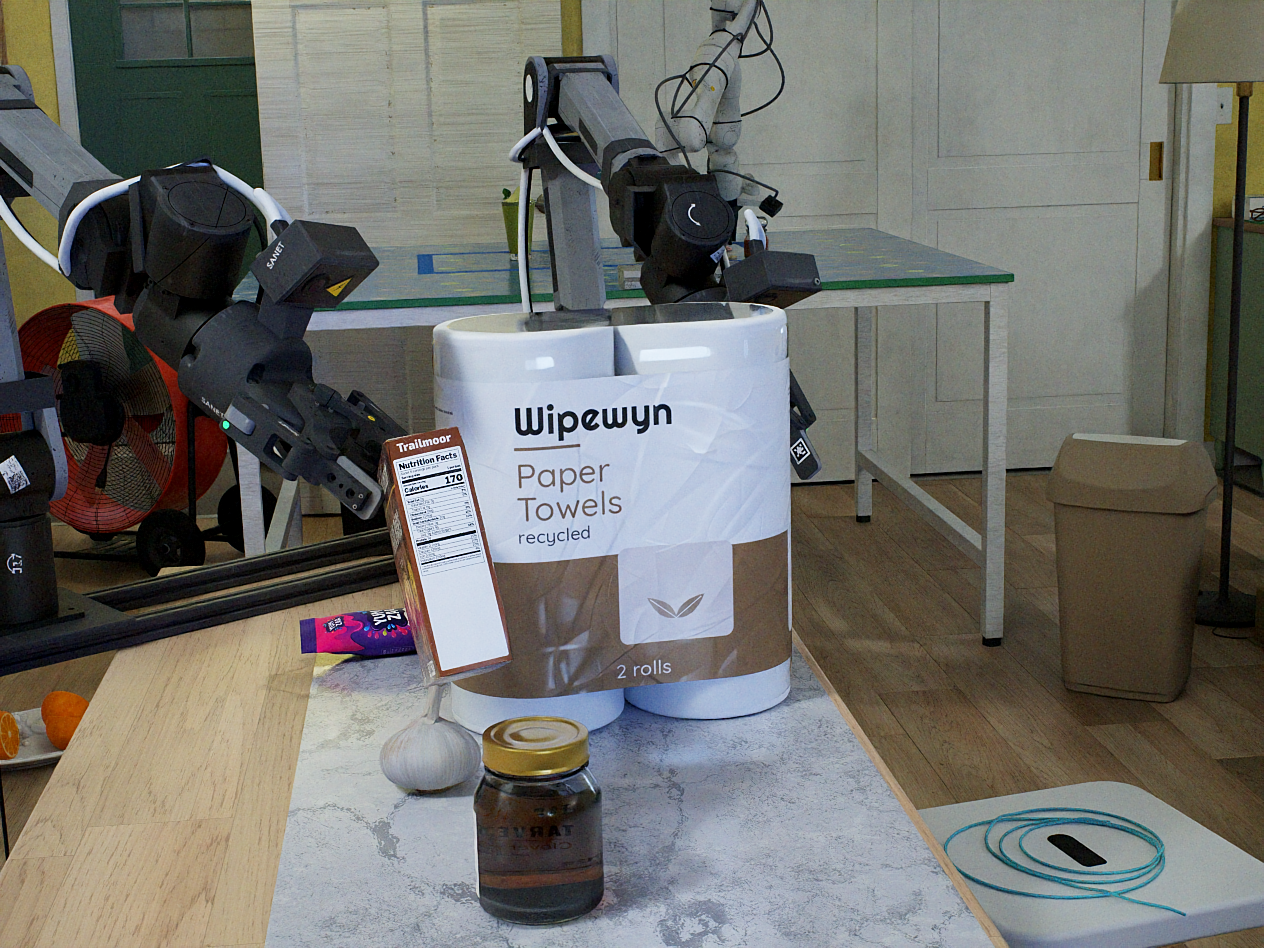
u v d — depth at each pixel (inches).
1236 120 231.66
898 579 191.98
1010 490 230.35
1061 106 231.06
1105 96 231.41
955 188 231.62
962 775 138.69
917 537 208.77
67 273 48.73
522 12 213.02
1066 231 234.46
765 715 51.26
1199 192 232.37
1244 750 142.08
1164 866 62.28
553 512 48.39
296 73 215.33
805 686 53.57
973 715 151.37
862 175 228.28
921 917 38.87
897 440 235.85
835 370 233.16
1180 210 233.27
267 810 45.71
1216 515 214.88
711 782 46.55
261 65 215.09
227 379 44.93
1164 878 61.37
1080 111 231.46
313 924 39.34
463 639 39.57
